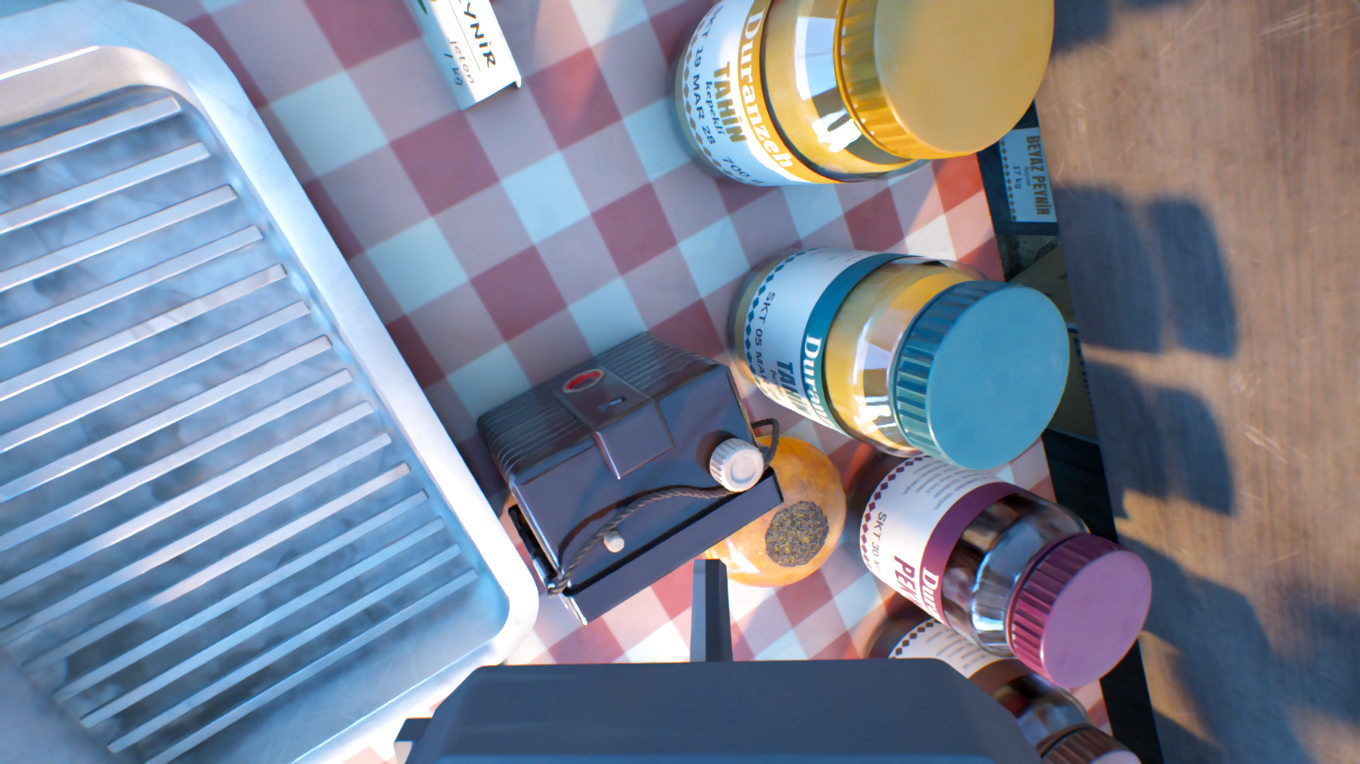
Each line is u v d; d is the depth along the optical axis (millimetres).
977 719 116
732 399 270
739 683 126
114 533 258
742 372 367
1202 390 379
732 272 350
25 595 264
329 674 312
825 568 426
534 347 320
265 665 292
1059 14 334
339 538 291
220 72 212
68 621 272
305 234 232
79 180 239
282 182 226
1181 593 478
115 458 264
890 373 254
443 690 295
